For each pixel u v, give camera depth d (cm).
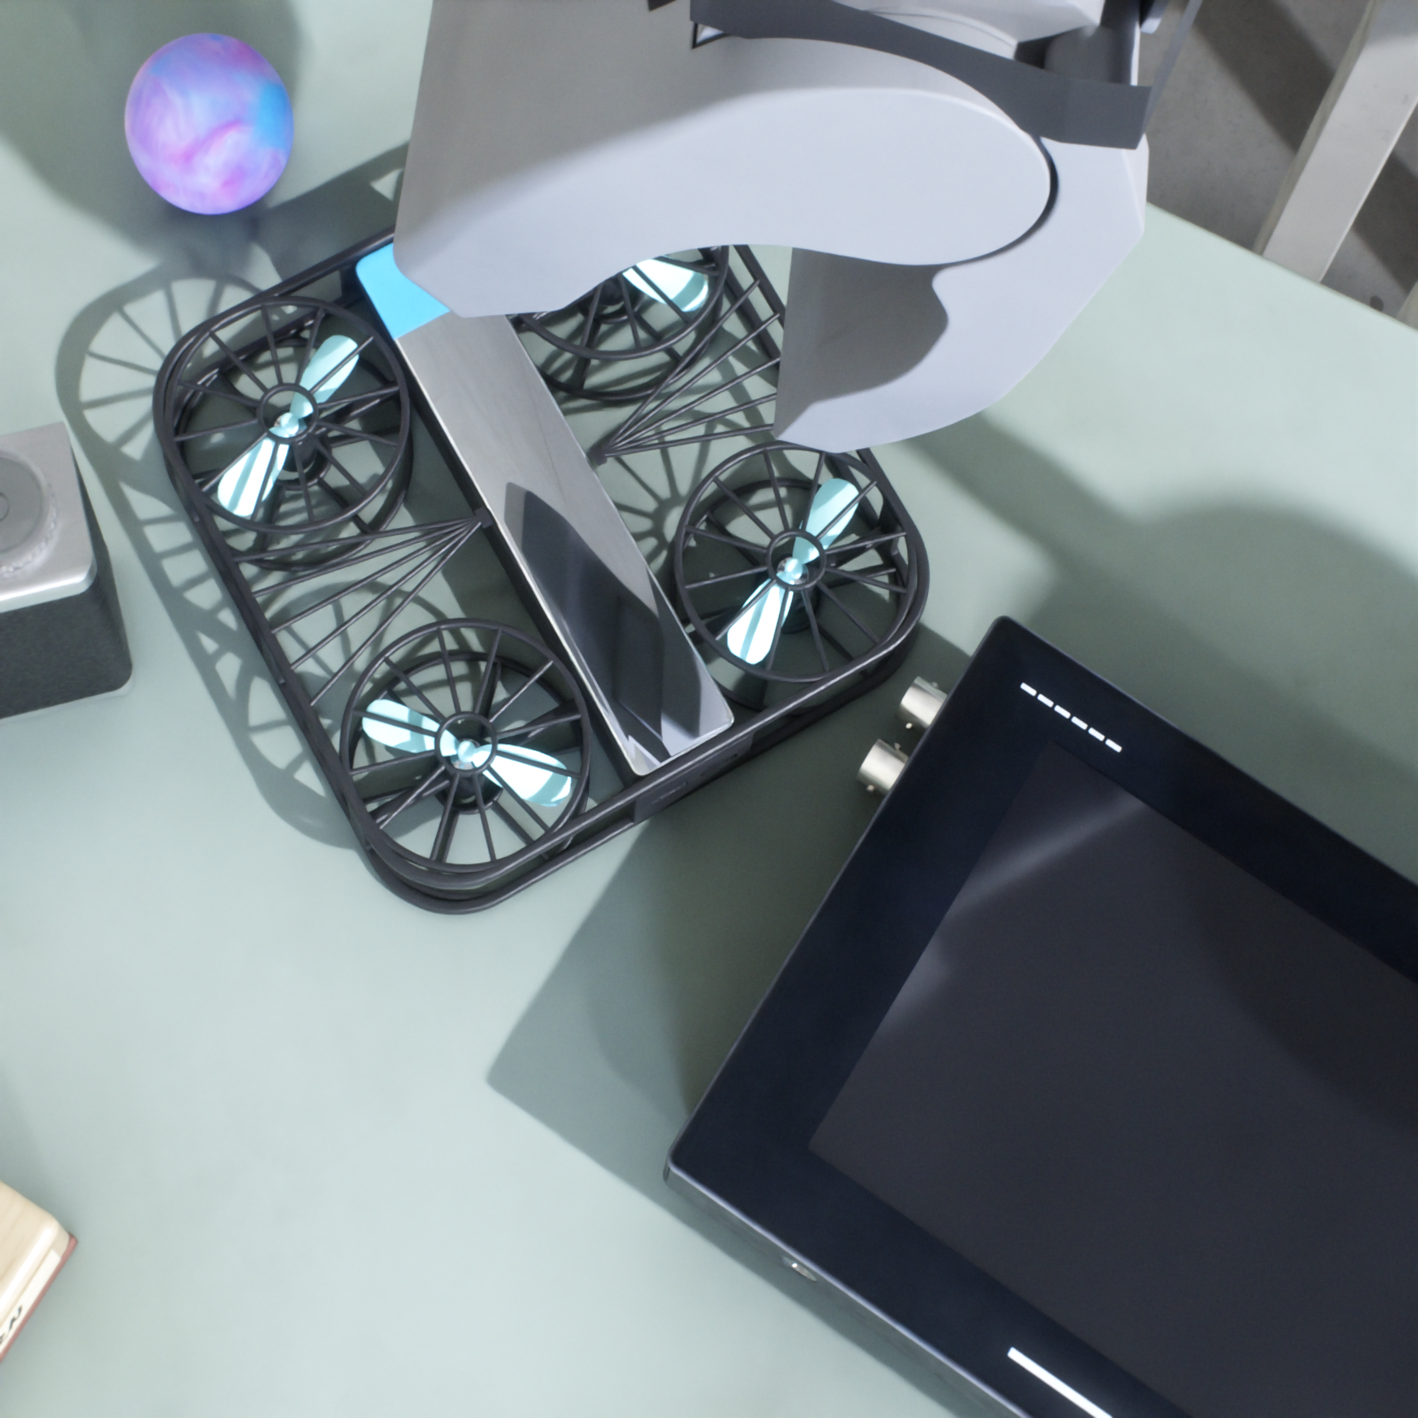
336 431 61.3
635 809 57.8
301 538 60.5
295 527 58.3
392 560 60.5
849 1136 54.1
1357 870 56.3
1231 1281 53.7
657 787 57.4
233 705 59.3
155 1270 55.6
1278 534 61.9
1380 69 120.9
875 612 60.8
